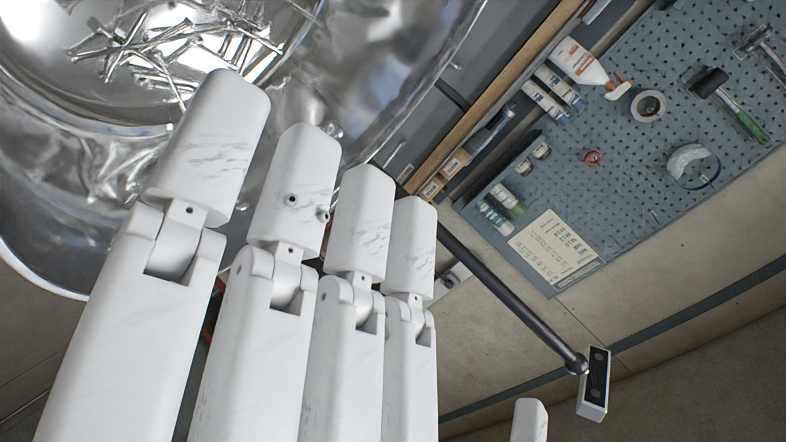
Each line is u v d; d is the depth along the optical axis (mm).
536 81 1332
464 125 882
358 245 75
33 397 1836
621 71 1173
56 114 154
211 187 54
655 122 1178
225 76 61
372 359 67
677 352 1456
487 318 1904
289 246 65
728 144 1084
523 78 921
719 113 1066
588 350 398
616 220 1369
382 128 264
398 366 75
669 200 1245
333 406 58
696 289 1327
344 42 257
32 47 130
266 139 259
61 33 136
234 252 201
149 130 209
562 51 1045
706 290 1308
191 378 2458
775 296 1177
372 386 65
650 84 1142
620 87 1029
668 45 1072
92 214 142
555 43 876
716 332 1340
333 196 1224
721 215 1192
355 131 268
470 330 1994
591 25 1170
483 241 1738
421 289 87
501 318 1859
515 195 1541
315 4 247
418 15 225
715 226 1215
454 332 2058
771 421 931
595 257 1464
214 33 206
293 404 52
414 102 254
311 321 60
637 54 1128
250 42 233
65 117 159
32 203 108
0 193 90
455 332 2054
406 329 79
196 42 198
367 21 245
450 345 2114
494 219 1540
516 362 1921
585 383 361
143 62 182
